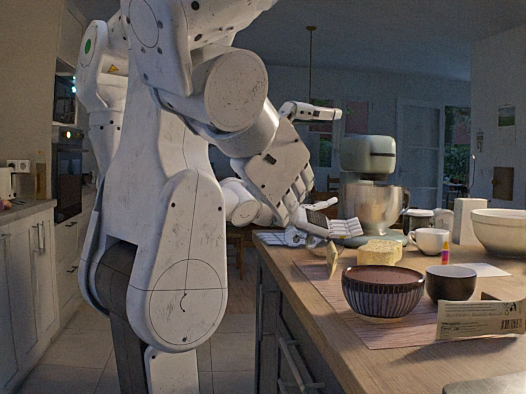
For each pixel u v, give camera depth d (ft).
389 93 22.876
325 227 3.795
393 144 4.712
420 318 2.560
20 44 8.224
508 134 13.566
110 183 2.413
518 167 13.087
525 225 3.956
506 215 4.754
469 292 2.689
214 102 1.338
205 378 7.867
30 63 8.287
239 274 15.471
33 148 8.417
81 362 8.037
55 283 8.563
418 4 11.991
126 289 2.107
